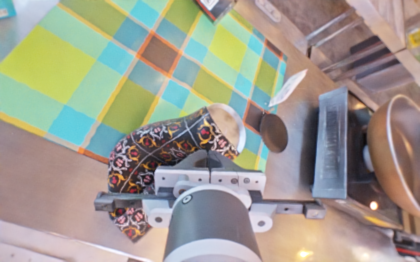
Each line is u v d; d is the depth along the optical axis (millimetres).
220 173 170
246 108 449
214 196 134
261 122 447
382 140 399
